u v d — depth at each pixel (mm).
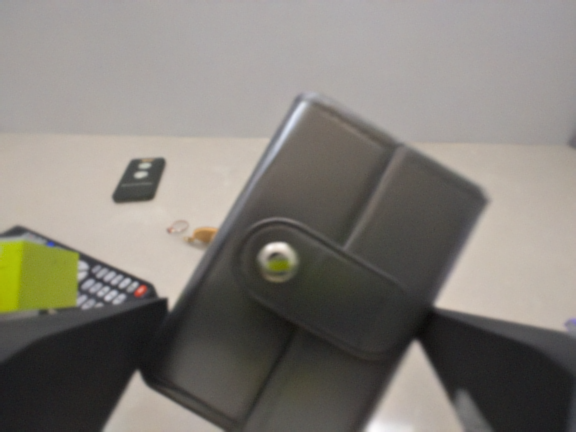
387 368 77
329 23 416
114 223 333
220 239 78
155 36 424
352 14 410
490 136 529
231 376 76
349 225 78
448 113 501
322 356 76
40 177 404
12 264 88
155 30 419
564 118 510
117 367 70
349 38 429
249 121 505
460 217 79
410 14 411
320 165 79
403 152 80
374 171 79
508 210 376
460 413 70
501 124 515
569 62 453
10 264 88
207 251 80
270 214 78
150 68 450
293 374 76
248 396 76
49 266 101
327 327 74
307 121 79
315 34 425
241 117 501
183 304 77
